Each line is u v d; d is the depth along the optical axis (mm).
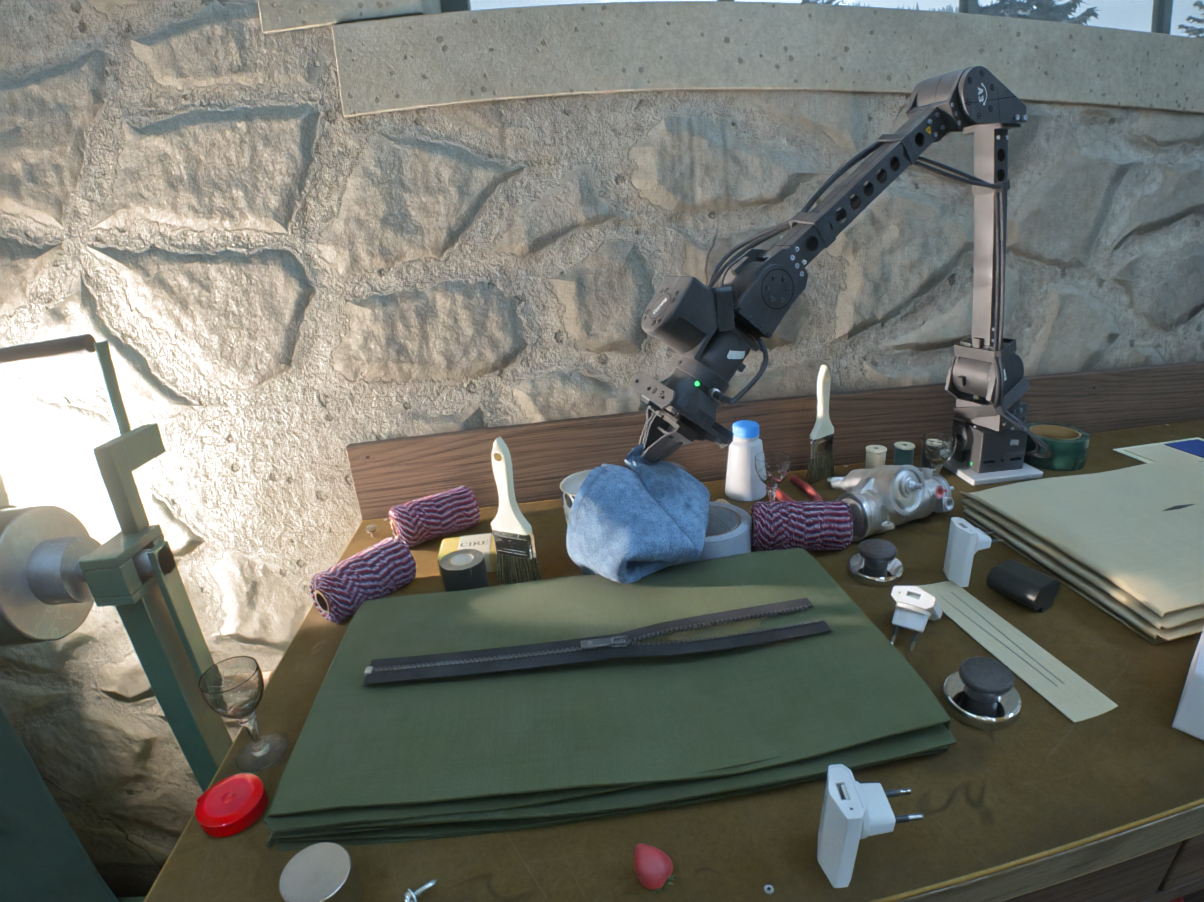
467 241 819
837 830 315
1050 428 937
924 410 962
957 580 616
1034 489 724
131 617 628
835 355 936
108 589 592
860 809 309
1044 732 413
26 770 616
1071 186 884
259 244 782
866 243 882
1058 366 991
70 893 690
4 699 966
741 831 372
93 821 1084
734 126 806
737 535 682
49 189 715
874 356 944
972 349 826
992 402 812
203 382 833
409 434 899
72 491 858
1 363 627
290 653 593
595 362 897
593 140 793
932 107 670
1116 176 886
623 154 804
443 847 375
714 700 456
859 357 941
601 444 916
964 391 875
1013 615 555
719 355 635
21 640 582
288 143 744
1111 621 523
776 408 930
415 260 818
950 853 335
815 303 904
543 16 726
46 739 1005
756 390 940
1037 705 440
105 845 1109
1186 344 1010
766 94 795
